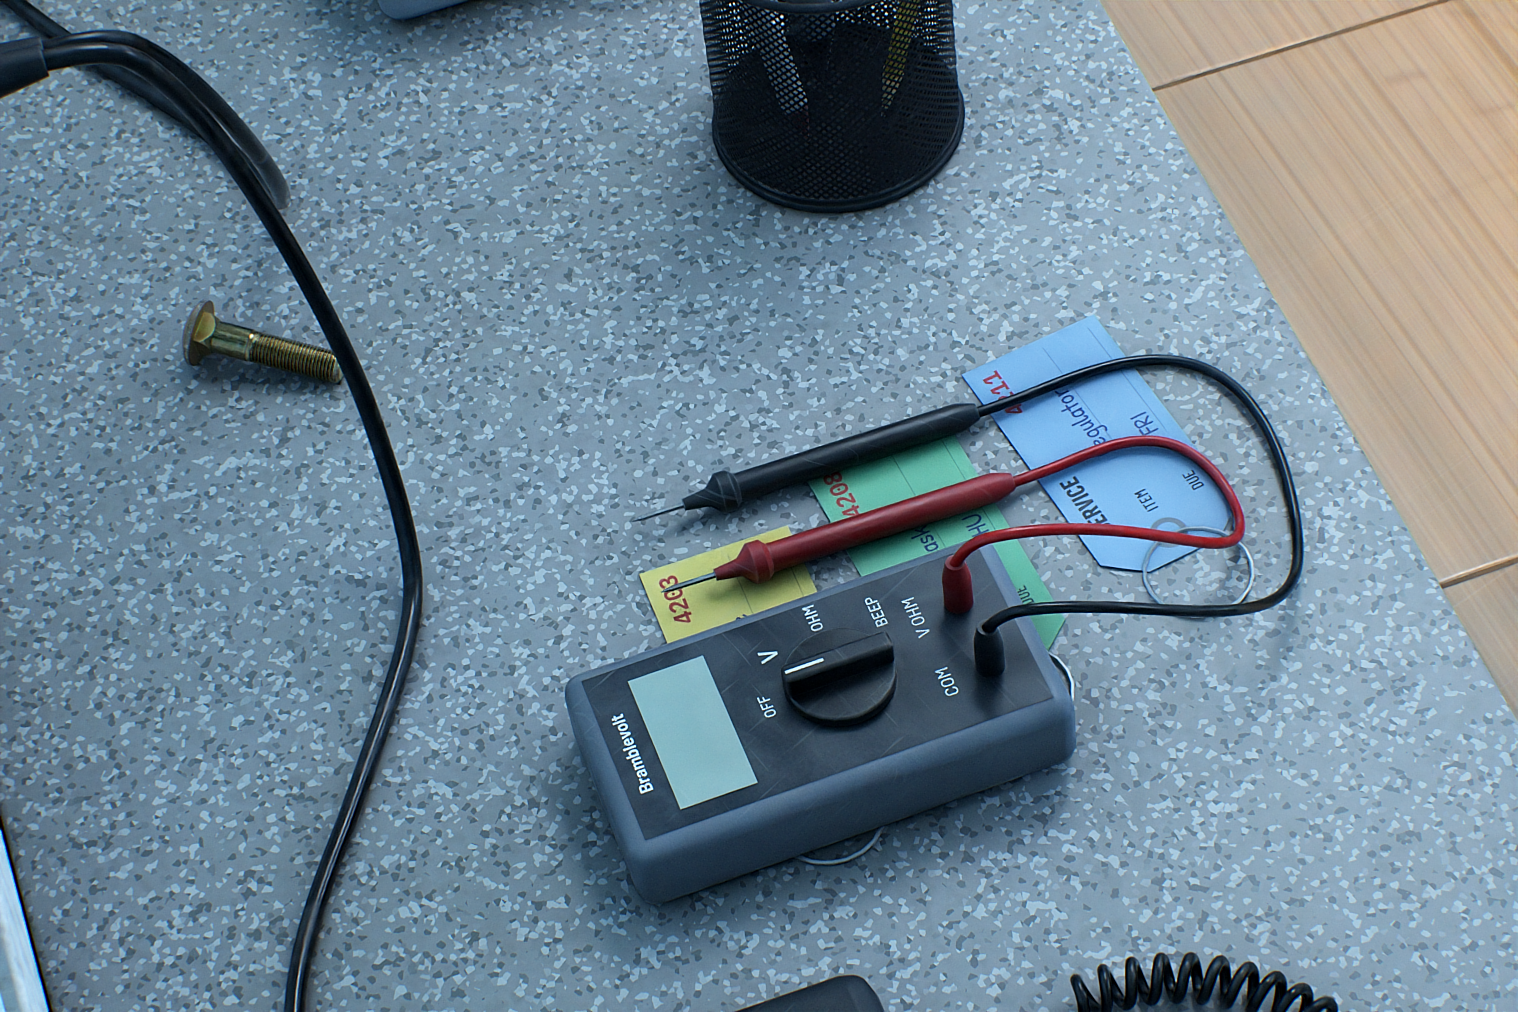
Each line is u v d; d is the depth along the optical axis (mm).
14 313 1256
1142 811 1095
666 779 1079
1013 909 1079
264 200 1087
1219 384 1192
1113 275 1223
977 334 1213
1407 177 2447
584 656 1147
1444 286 2387
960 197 1250
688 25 1311
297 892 1103
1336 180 2450
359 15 1329
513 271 1247
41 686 1158
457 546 1178
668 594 1158
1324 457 1170
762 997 1068
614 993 1073
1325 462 1169
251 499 1197
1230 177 2460
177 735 1142
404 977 1082
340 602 1168
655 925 1086
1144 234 1233
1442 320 2370
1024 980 1064
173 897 1106
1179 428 1181
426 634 1158
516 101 1296
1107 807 1097
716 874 1081
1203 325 1207
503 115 1292
